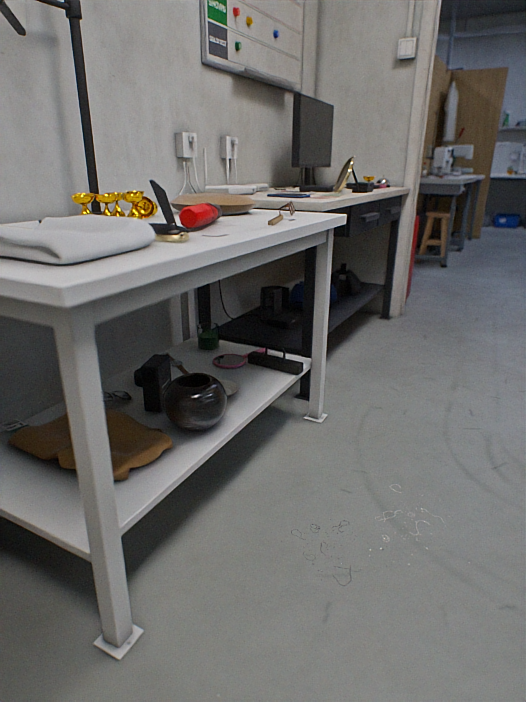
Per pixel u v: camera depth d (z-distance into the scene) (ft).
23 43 3.971
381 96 8.480
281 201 5.397
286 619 3.201
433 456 5.004
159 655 2.960
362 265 9.626
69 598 3.341
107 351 5.452
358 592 3.407
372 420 5.697
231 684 2.799
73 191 4.662
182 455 3.721
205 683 2.803
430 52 7.968
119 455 3.560
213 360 5.423
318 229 4.349
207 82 6.156
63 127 4.440
